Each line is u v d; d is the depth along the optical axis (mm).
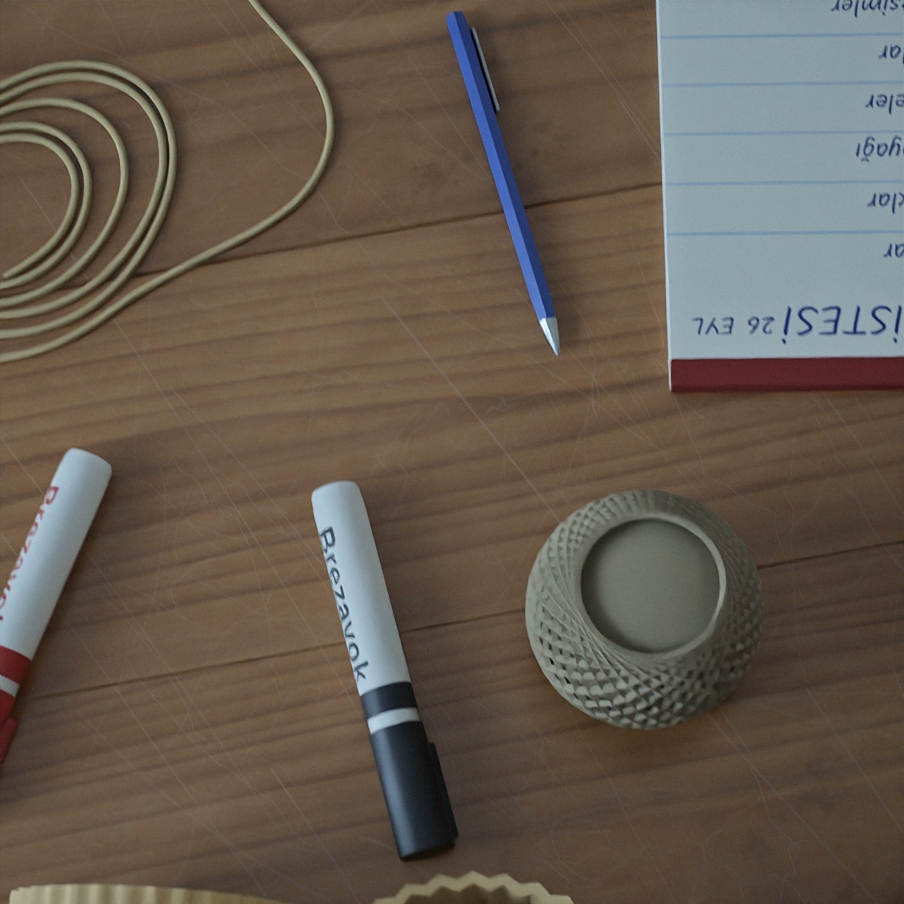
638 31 885
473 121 875
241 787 803
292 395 844
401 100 878
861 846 792
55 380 848
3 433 842
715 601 753
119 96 881
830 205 855
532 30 886
